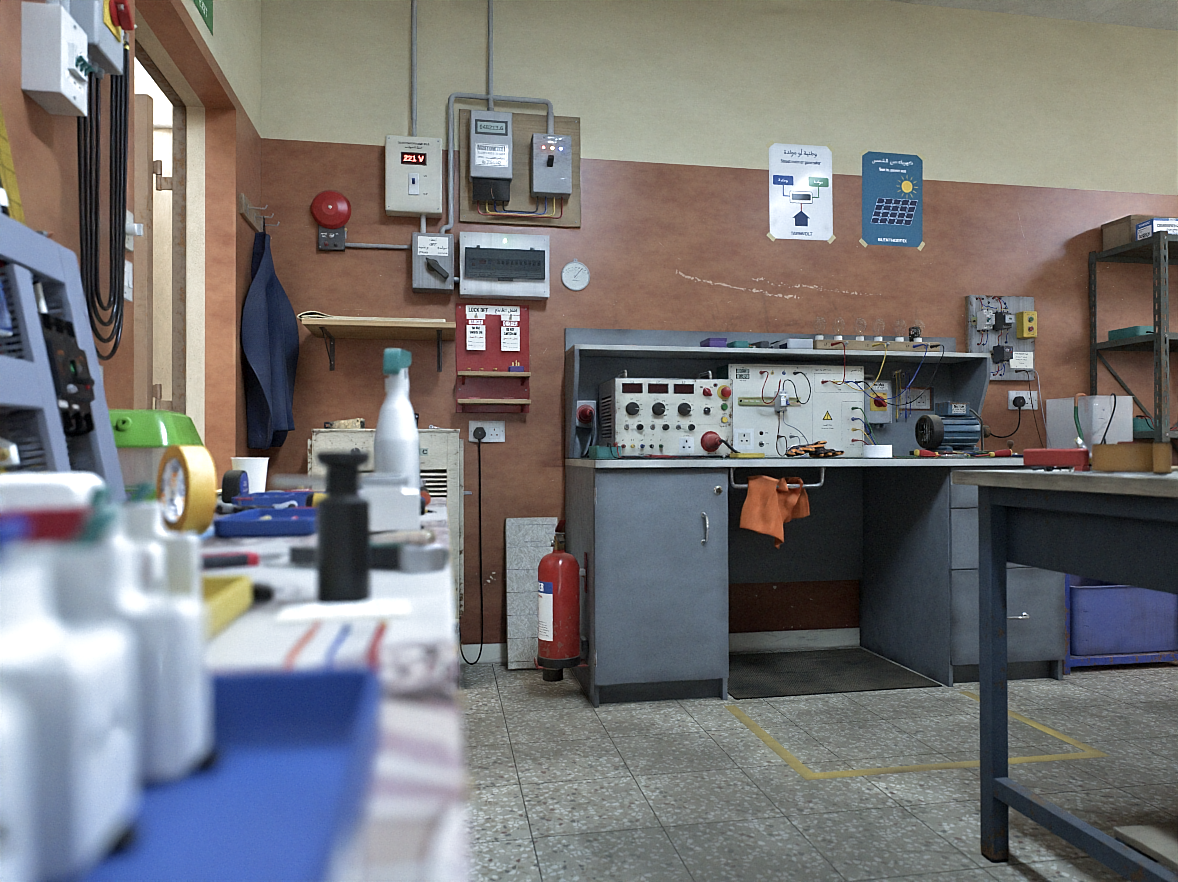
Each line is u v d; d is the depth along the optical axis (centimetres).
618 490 275.9
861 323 365.6
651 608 277.5
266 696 27.2
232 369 281.6
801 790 207.9
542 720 262.8
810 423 342.2
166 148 314.9
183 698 24.0
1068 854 174.6
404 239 330.5
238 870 18.9
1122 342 367.2
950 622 298.3
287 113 323.0
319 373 324.1
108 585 23.8
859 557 359.6
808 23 362.5
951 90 374.7
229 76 274.0
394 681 35.9
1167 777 215.7
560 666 278.1
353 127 327.4
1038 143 382.5
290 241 322.7
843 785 211.0
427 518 125.6
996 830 170.8
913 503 321.4
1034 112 382.2
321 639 44.1
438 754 27.2
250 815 21.8
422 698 33.4
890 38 369.5
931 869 168.4
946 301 373.2
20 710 17.8
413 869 19.7
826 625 361.3
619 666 275.4
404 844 20.9
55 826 18.0
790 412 340.7
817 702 281.0
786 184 359.8
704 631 280.8
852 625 363.5
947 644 299.8
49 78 139.5
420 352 331.2
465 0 335.8
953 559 297.8
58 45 139.8
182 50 241.1
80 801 18.1
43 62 139.4
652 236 348.9
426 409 331.4
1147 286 392.2
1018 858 172.9
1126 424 366.3
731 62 356.0
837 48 364.9
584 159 344.0
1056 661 308.0
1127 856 137.5
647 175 348.8
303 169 323.8
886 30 369.2
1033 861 171.6
